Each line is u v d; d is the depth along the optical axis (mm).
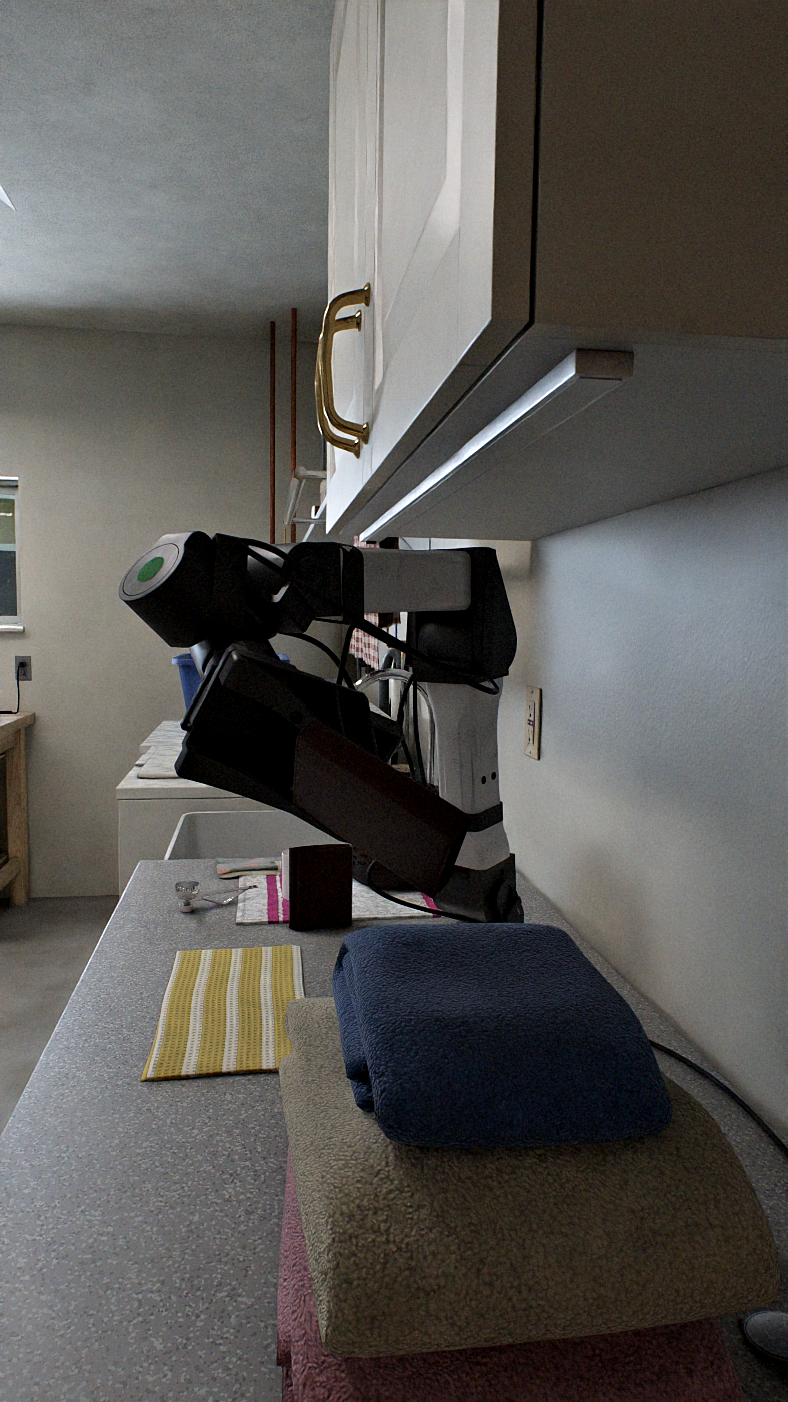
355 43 959
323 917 1159
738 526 800
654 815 970
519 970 555
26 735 4043
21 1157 661
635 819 1020
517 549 1490
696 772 877
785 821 728
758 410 541
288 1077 607
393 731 632
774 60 394
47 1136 688
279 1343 472
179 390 3996
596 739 1138
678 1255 417
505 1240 413
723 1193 441
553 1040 476
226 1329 503
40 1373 472
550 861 1319
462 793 882
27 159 2469
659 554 959
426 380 540
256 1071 789
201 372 4002
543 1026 484
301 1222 509
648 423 580
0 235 2965
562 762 1267
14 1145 675
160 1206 608
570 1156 452
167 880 1364
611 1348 440
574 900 1218
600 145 386
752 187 398
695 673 879
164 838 2107
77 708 4064
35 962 3344
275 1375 473
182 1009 907
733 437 619
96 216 2814
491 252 387
